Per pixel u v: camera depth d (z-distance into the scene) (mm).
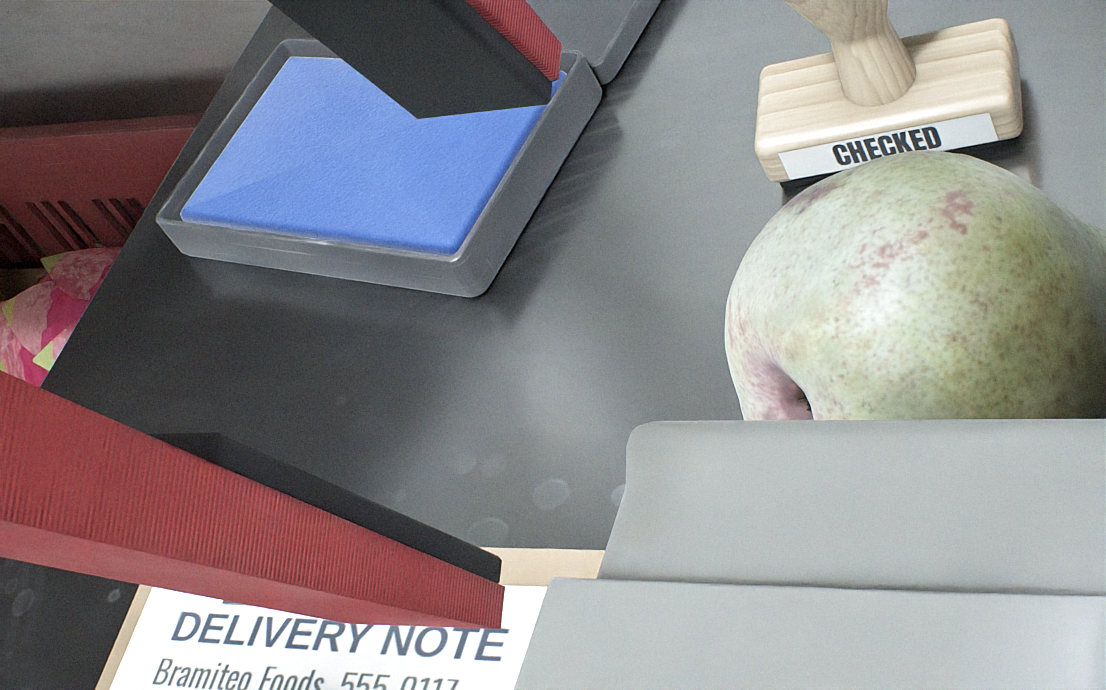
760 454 145
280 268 503
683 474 147
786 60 475
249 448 99
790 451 144
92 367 513
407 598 111
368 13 121
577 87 483
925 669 126
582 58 483
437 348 461
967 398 316
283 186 504
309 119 519
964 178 328
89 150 810
